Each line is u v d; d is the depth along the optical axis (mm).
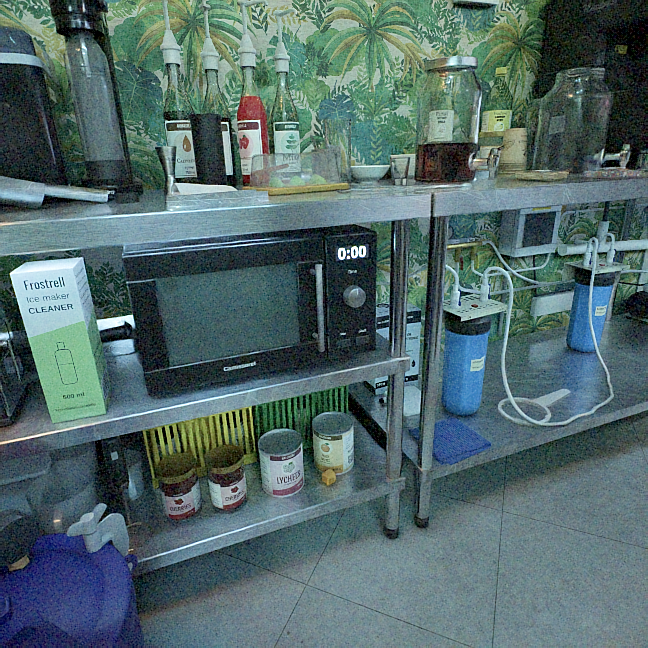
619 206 1862
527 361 1628
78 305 702
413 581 1016
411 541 1121
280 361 877
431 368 995
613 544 1094
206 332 811
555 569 1034
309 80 1272
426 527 1161
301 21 1217
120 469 847
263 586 1016
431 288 934
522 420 1254
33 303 682
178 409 796
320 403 1151
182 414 802
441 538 1127
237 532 932
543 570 1032
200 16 1128
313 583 1019
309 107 1296
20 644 494
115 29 1073
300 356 890
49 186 762
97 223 641
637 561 1047
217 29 1150
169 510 938
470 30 1402
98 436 758
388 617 939
